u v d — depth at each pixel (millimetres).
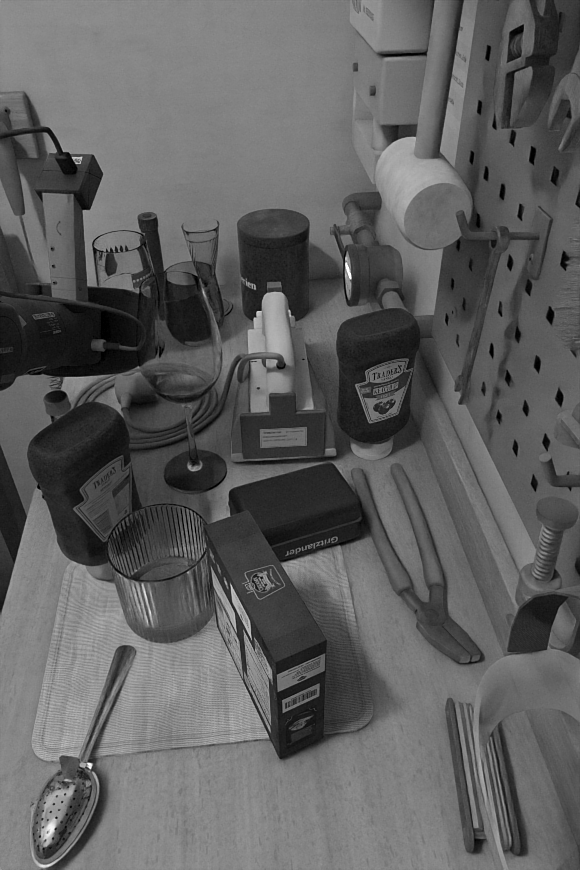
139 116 937
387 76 731
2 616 624
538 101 375
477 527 627
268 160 990
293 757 523
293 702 475
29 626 616
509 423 531
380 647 594
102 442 559
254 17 877
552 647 379
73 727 540
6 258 1000
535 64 372
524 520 516
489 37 518
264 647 451
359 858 470
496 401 555
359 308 1038
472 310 595
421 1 691
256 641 469
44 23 860
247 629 485
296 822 488
